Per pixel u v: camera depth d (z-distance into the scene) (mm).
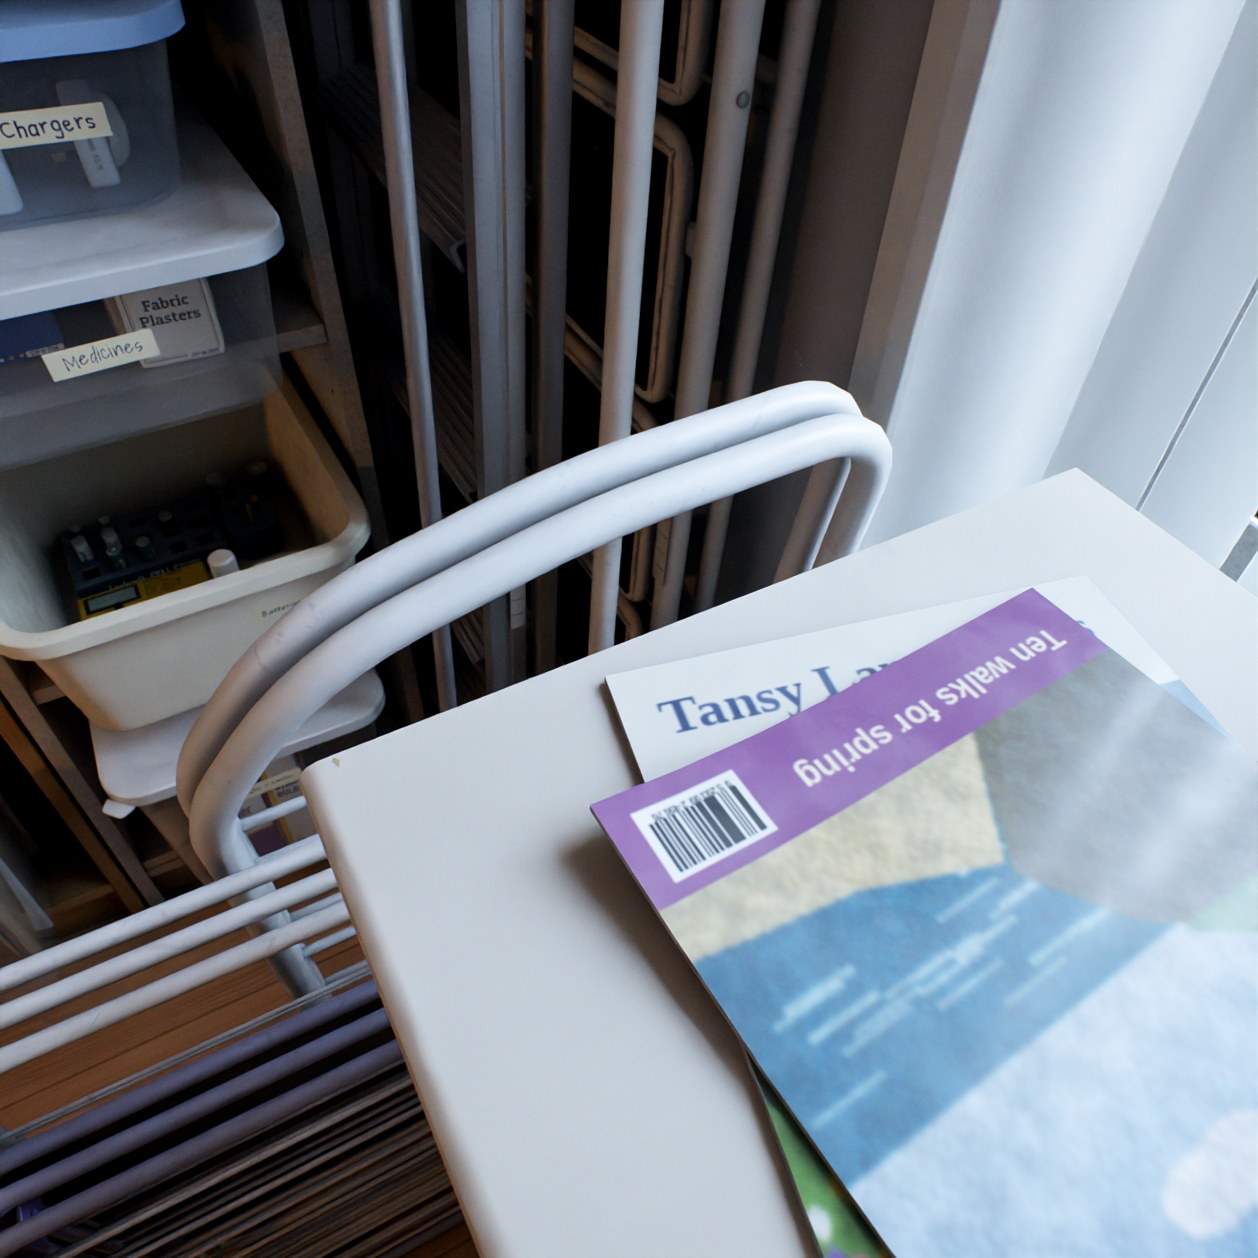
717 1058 270
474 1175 248
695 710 349
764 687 358
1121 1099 259
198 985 458
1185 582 410
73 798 1093
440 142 777
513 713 351
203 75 921
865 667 366
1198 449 624
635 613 1052
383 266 1165
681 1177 249
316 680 443
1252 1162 249
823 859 306
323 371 956
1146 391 676
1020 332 715
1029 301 696
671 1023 276
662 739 340
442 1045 270
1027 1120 255
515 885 304
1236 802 324
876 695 352
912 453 749
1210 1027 273
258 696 471
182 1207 687
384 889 302
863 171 657
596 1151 252
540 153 661
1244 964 286
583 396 960
